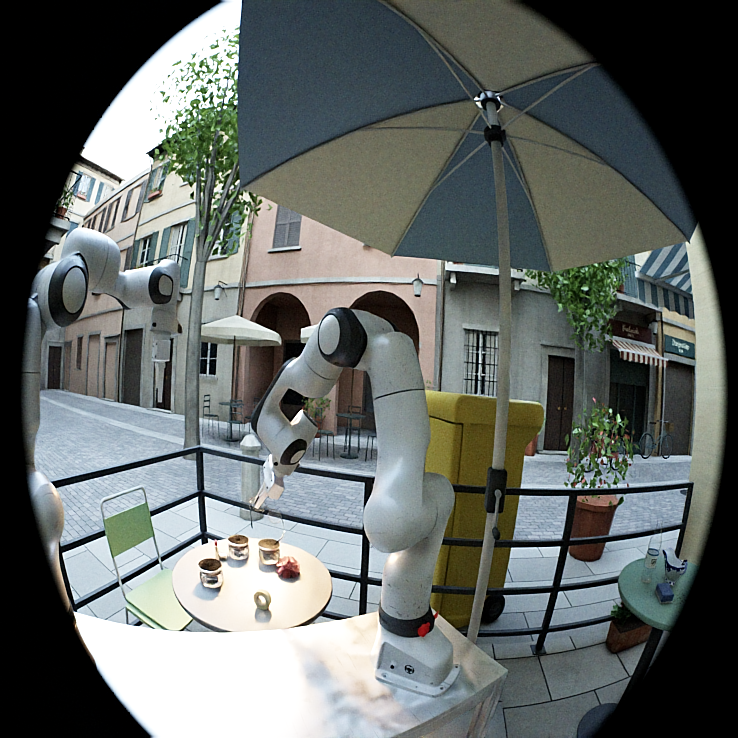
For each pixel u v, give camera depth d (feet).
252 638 2.187
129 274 2.264
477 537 6.246
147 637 1.713
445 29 2.191
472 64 2.865
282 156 4.173
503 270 3.754
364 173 5.005
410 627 1.982
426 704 1.704
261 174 4.434
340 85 2.980
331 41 2.209
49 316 1.051
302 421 3.278
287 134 3.636
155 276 2.291
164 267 2.470
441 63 2.903
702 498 3.888
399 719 1.579
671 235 3.352
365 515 1.916
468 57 2.709
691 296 7.777
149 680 1.323
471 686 1.833
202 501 6.417
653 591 2.416
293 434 3.101
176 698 1.305
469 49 2.511
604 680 3.569
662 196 2.847
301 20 1.801
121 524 3.632
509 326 3.764
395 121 4.124
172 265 2.594
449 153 4.894
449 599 6.114
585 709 3.127
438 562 6.019
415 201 5.975
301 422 3.265
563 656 4.690
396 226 6.595
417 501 1.903
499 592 5.261
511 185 5.153
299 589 3.265
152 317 2.563
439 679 1.853
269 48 2.003
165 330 2.633
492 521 3.824
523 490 5.181
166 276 2.428
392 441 2.047
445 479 2.331
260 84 2.454
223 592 2.893
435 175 5.380
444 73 3.115
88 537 3.158
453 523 5.990
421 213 6.305
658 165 2.356
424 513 1.925
